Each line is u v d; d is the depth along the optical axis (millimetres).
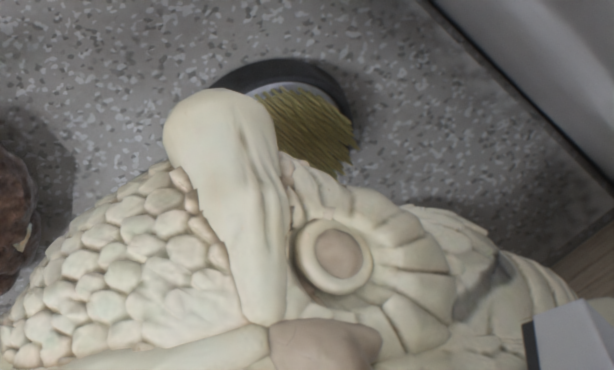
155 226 163
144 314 157
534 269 185
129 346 157
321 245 161
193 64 492
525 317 172
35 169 501
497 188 553
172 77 493
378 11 498
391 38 505
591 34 349
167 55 488
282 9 488
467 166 544
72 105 490
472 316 168
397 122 525
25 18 468
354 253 162
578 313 152
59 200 510
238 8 484
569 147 552
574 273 569
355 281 163
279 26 492
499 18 433
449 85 522
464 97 526
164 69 491
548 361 149
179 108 171
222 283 157
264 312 155
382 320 160
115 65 485
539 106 541
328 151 512
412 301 162
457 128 533
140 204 168
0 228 471
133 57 485
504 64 513
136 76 490
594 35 348
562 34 378
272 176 162
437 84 520
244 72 493
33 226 486
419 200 548
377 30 502
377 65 510
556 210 567
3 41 471
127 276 160
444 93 523
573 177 559
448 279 167
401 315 161
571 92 452
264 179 160
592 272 563
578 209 569
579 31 357
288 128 482
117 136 501
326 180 170
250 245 157
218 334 155
